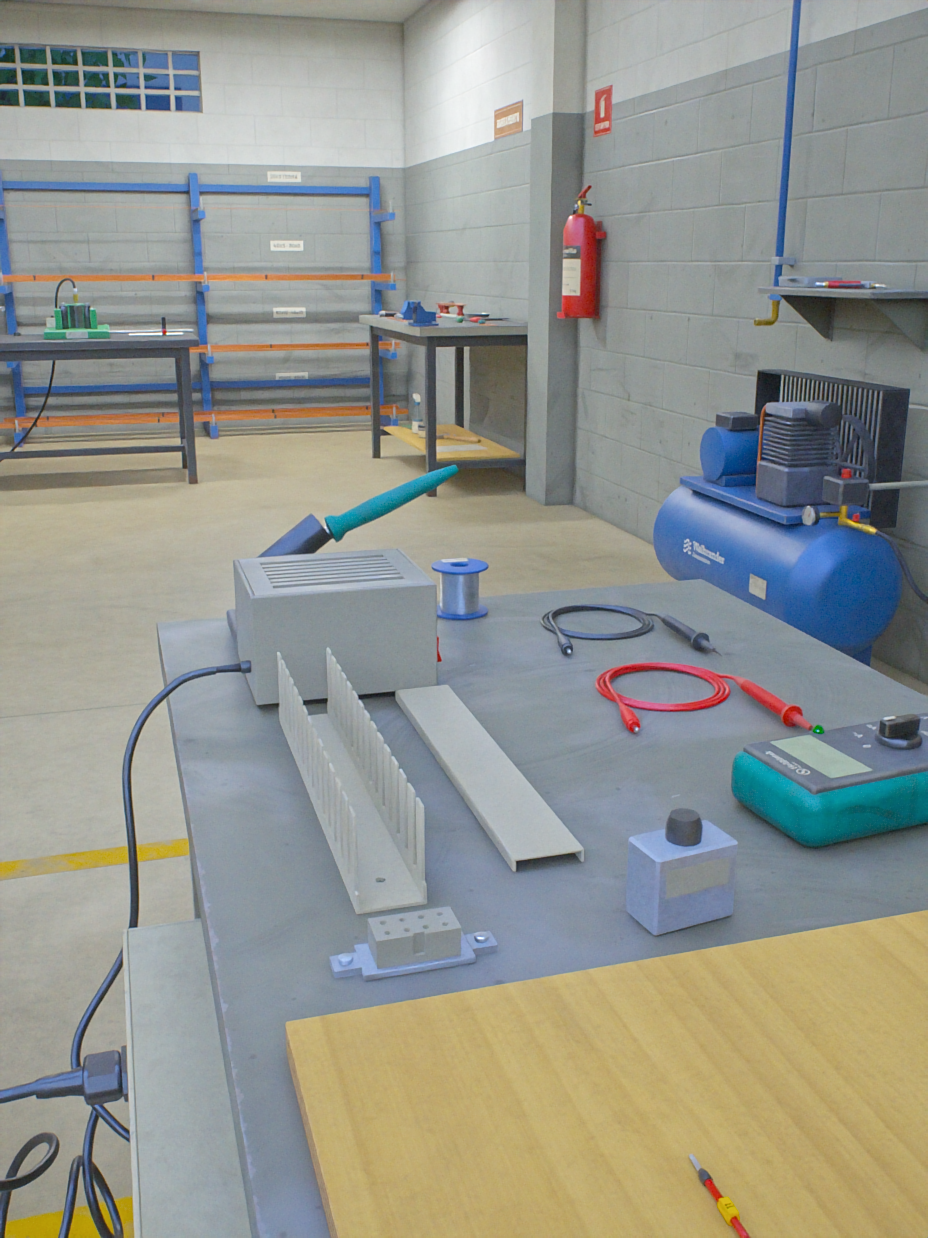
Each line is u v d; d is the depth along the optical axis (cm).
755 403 390.9
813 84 381.1
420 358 883.2
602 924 64.4
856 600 322.9
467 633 115.0
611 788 81.1
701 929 64.0
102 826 262.5
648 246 504.3
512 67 645.6
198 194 836.0
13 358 625.2
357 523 111.9
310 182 865.7
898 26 339.3
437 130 792.9
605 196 542.4
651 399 513.5
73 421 815.1
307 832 74.9
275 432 871.2
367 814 76.8
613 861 71.2
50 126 808.2
